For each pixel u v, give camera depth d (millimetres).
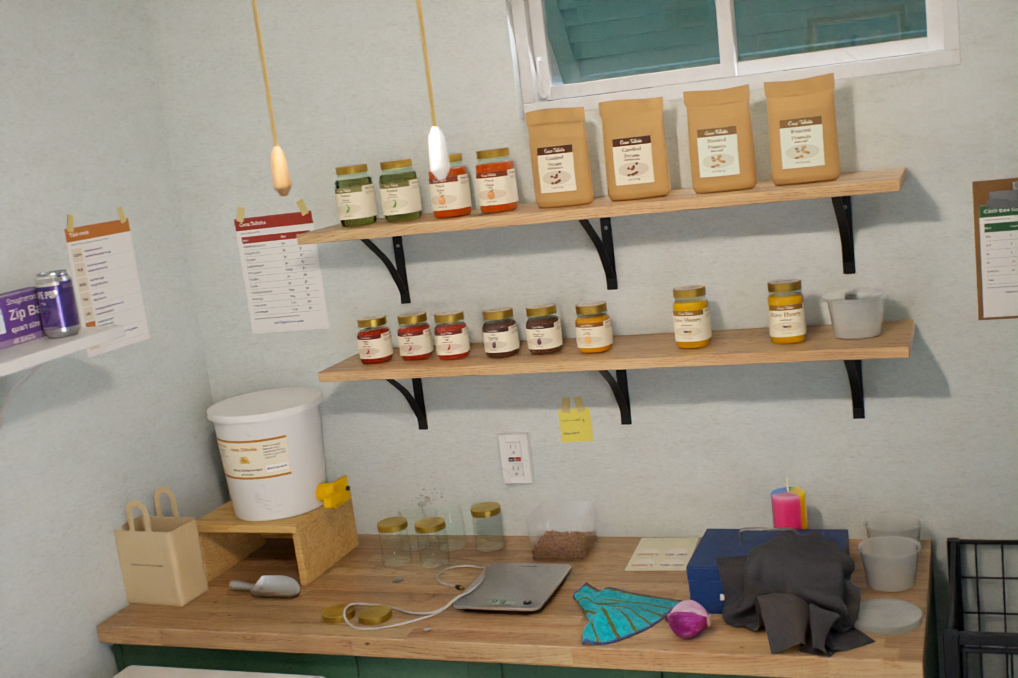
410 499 2924
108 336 2315
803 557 2213
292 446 2685
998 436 2420
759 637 2164
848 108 2379
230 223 2925
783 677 2091
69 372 2584
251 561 2893
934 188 2358
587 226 2472
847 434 2524
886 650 2057
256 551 2960
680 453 2660
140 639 2576
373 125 2738
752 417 2586
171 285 2923
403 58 2677
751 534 2398
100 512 2655
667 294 2590
